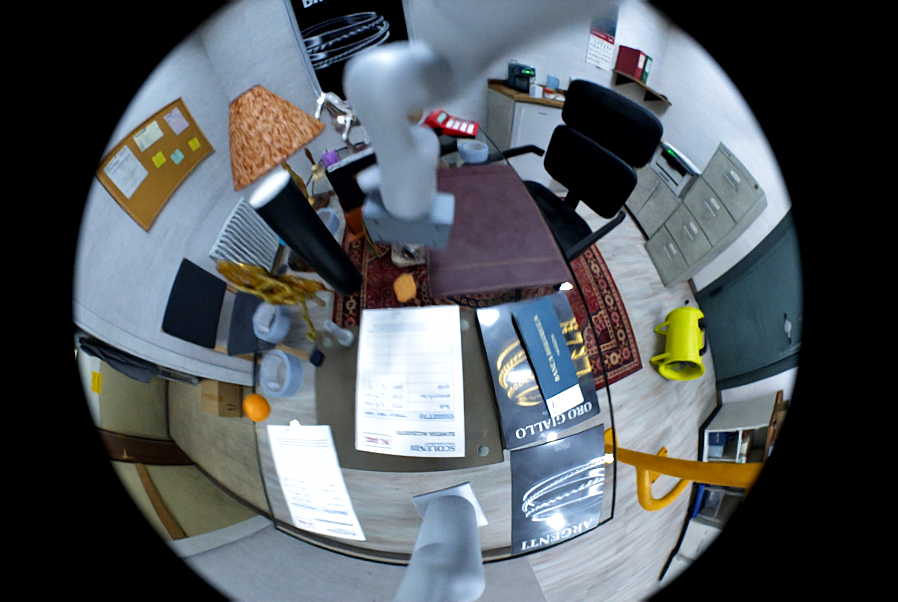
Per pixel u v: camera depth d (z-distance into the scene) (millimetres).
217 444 854
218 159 686
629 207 1411
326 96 419
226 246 862
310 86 798
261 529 415
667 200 896
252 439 922
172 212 421
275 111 252
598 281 1200
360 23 423
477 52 51
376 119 110
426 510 235
